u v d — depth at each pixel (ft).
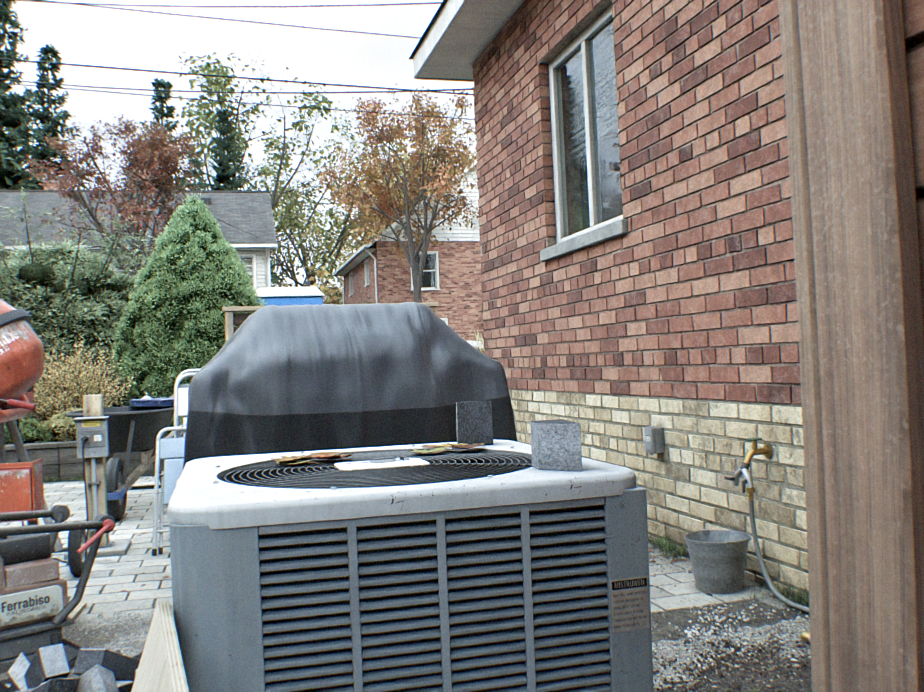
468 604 4.398
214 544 4.067
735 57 11.331
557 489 4.512
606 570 4.587
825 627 1.716
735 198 11.460
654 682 7.879
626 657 4.597
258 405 11.524
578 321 16.741
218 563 4.068
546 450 4.879
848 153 1.608
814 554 1.741
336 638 4.297
